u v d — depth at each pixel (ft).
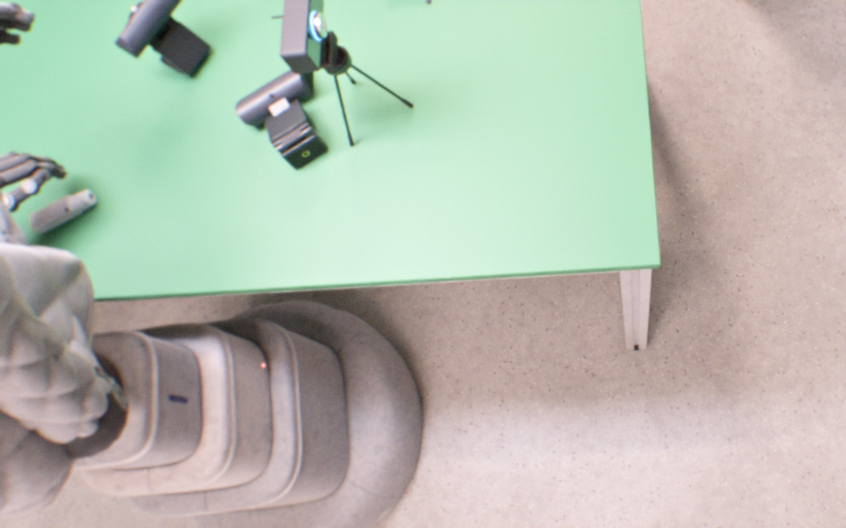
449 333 5.876
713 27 6.659
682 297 5.984
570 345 5.867
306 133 3.244
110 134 3.436
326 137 3.442
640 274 3.573
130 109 3.474
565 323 5.913
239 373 3.925
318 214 3.337
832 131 6.398
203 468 3.612
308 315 5.314
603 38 3.600
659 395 5.772
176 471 3.604
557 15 3.633
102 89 3.504
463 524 5.481
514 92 3.514
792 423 5.725
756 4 6.735
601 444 5.663
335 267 3.271
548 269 3.283
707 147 6.337
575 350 5.857
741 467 5.630
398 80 3.526
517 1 3.653
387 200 3.360
